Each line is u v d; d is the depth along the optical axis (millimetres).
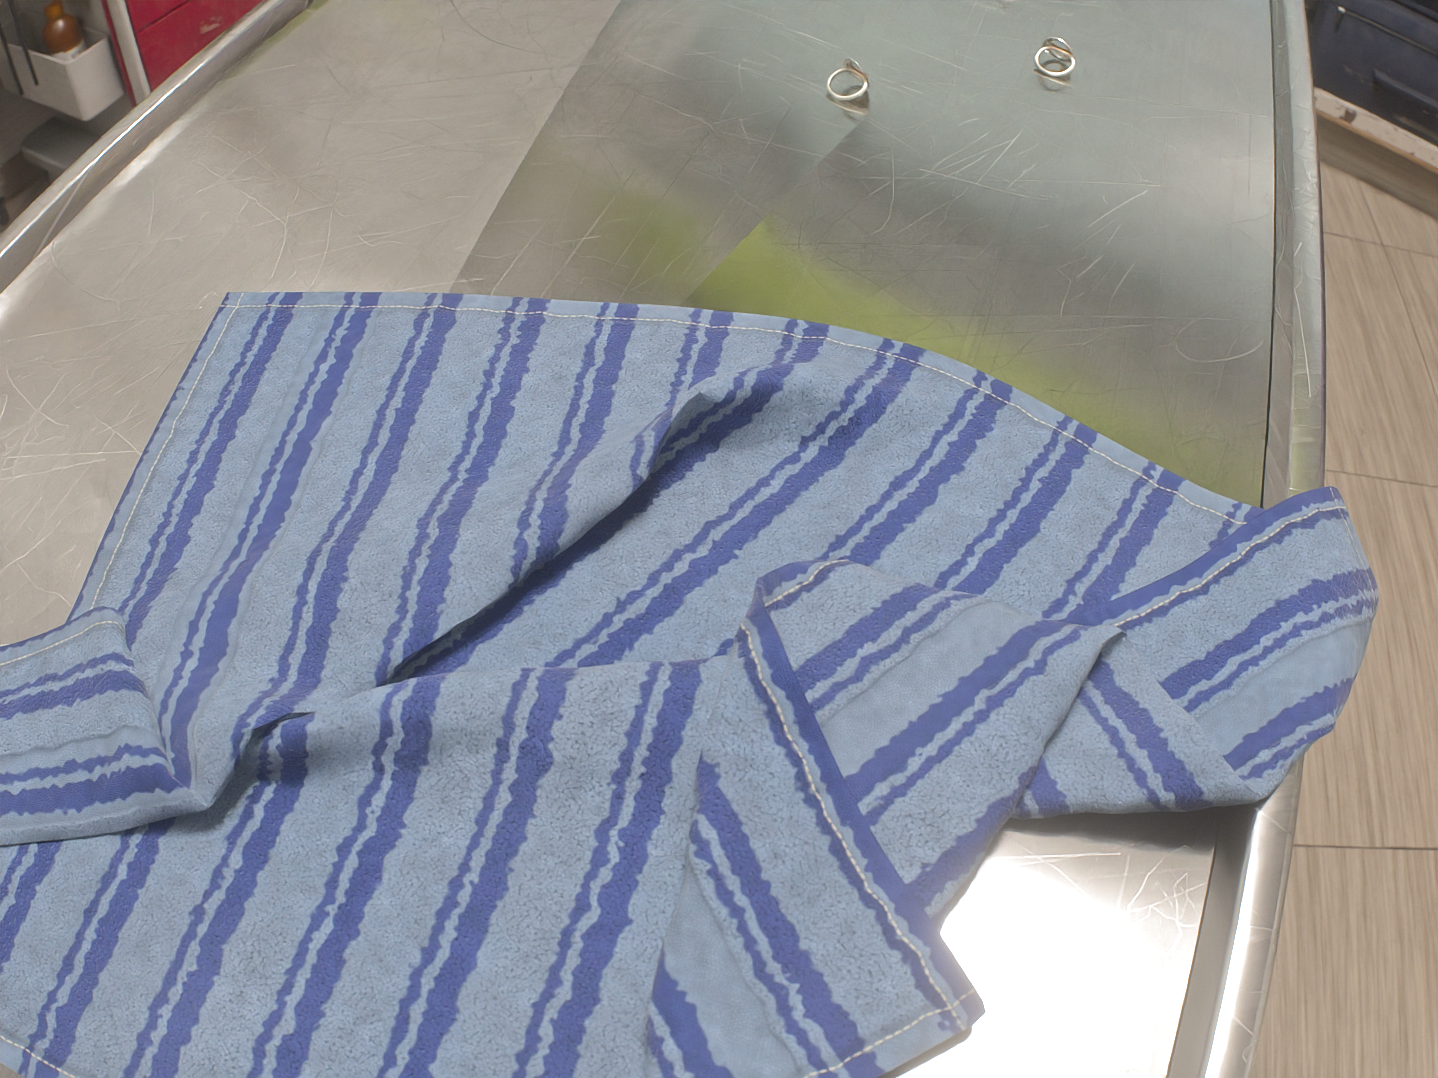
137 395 476
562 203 552
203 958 325
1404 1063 1100
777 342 491
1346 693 380
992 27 671
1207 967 329
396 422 462
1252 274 536
